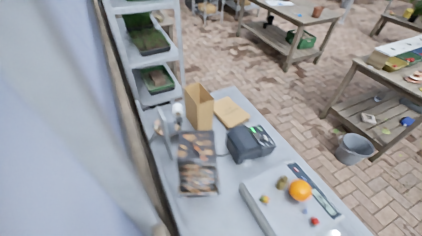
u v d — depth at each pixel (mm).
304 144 2202
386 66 1744
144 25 1788
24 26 143
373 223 1649
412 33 4507
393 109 2291
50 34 153
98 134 239
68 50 186
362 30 4542
